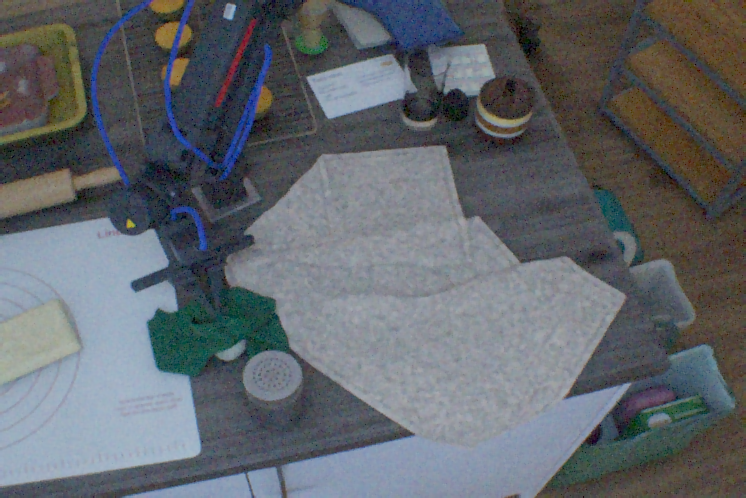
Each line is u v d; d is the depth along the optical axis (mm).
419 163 1418
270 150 1428
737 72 2132
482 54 1545
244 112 1197
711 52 2163
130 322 1268
